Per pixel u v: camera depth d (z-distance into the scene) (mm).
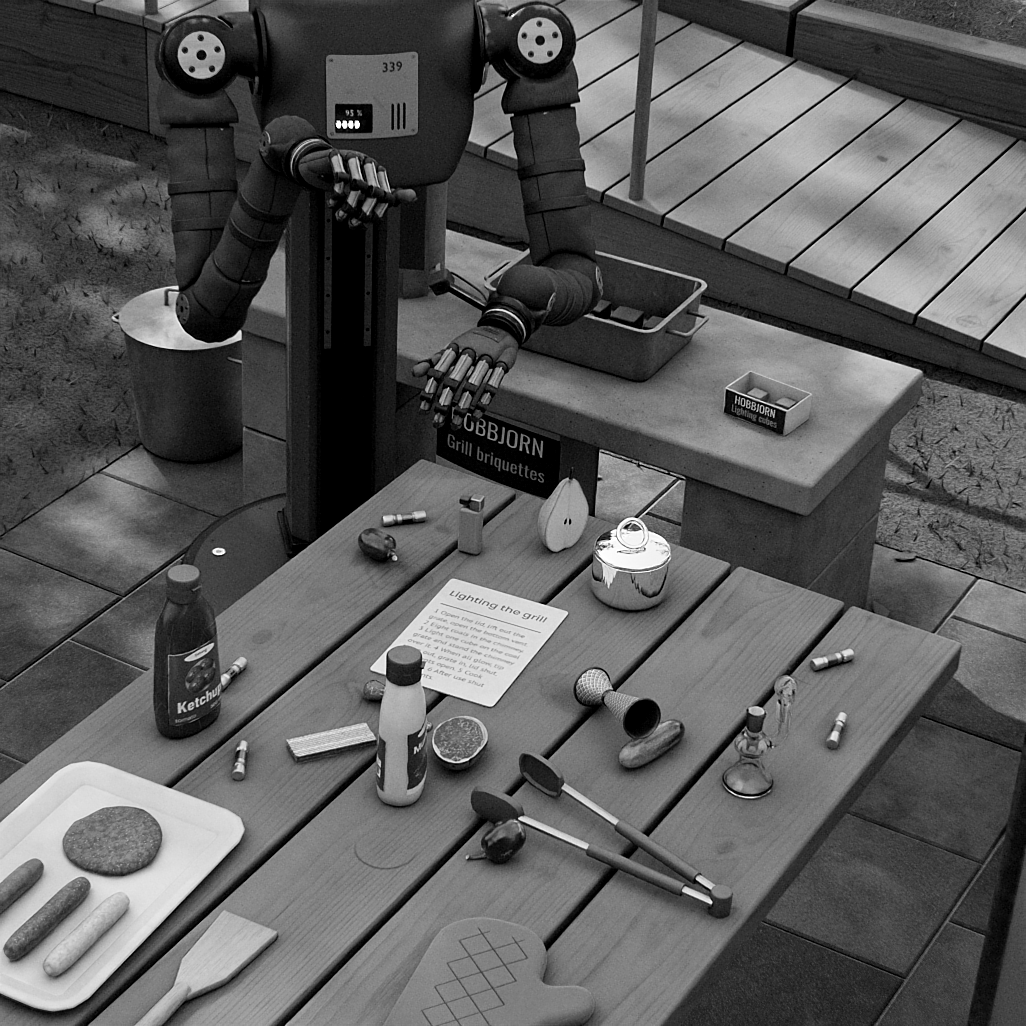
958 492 4552
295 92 3194
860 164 5504
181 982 2219
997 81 5713
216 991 2238
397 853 2421
